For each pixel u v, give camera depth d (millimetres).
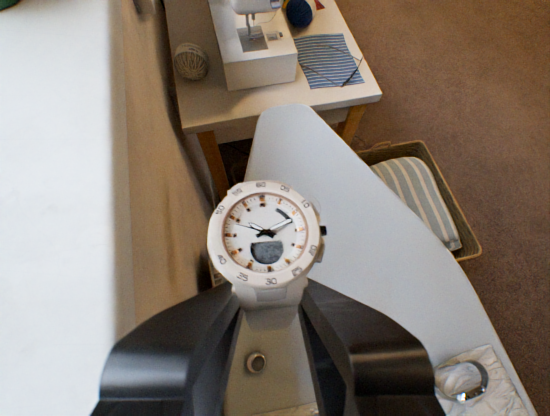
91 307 154
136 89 445
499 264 1331
